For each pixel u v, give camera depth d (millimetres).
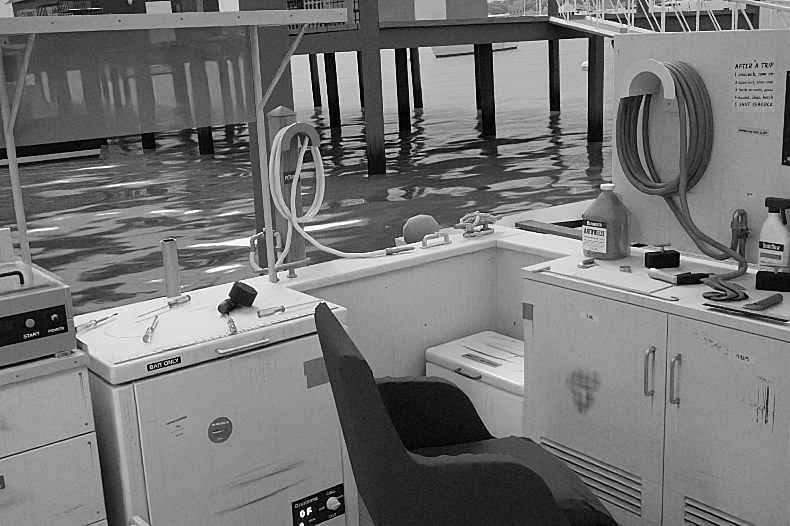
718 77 3092
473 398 3774
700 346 2777
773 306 2759
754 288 2948
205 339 2748
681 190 3072
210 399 2748
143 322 2945
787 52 2891
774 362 2594
